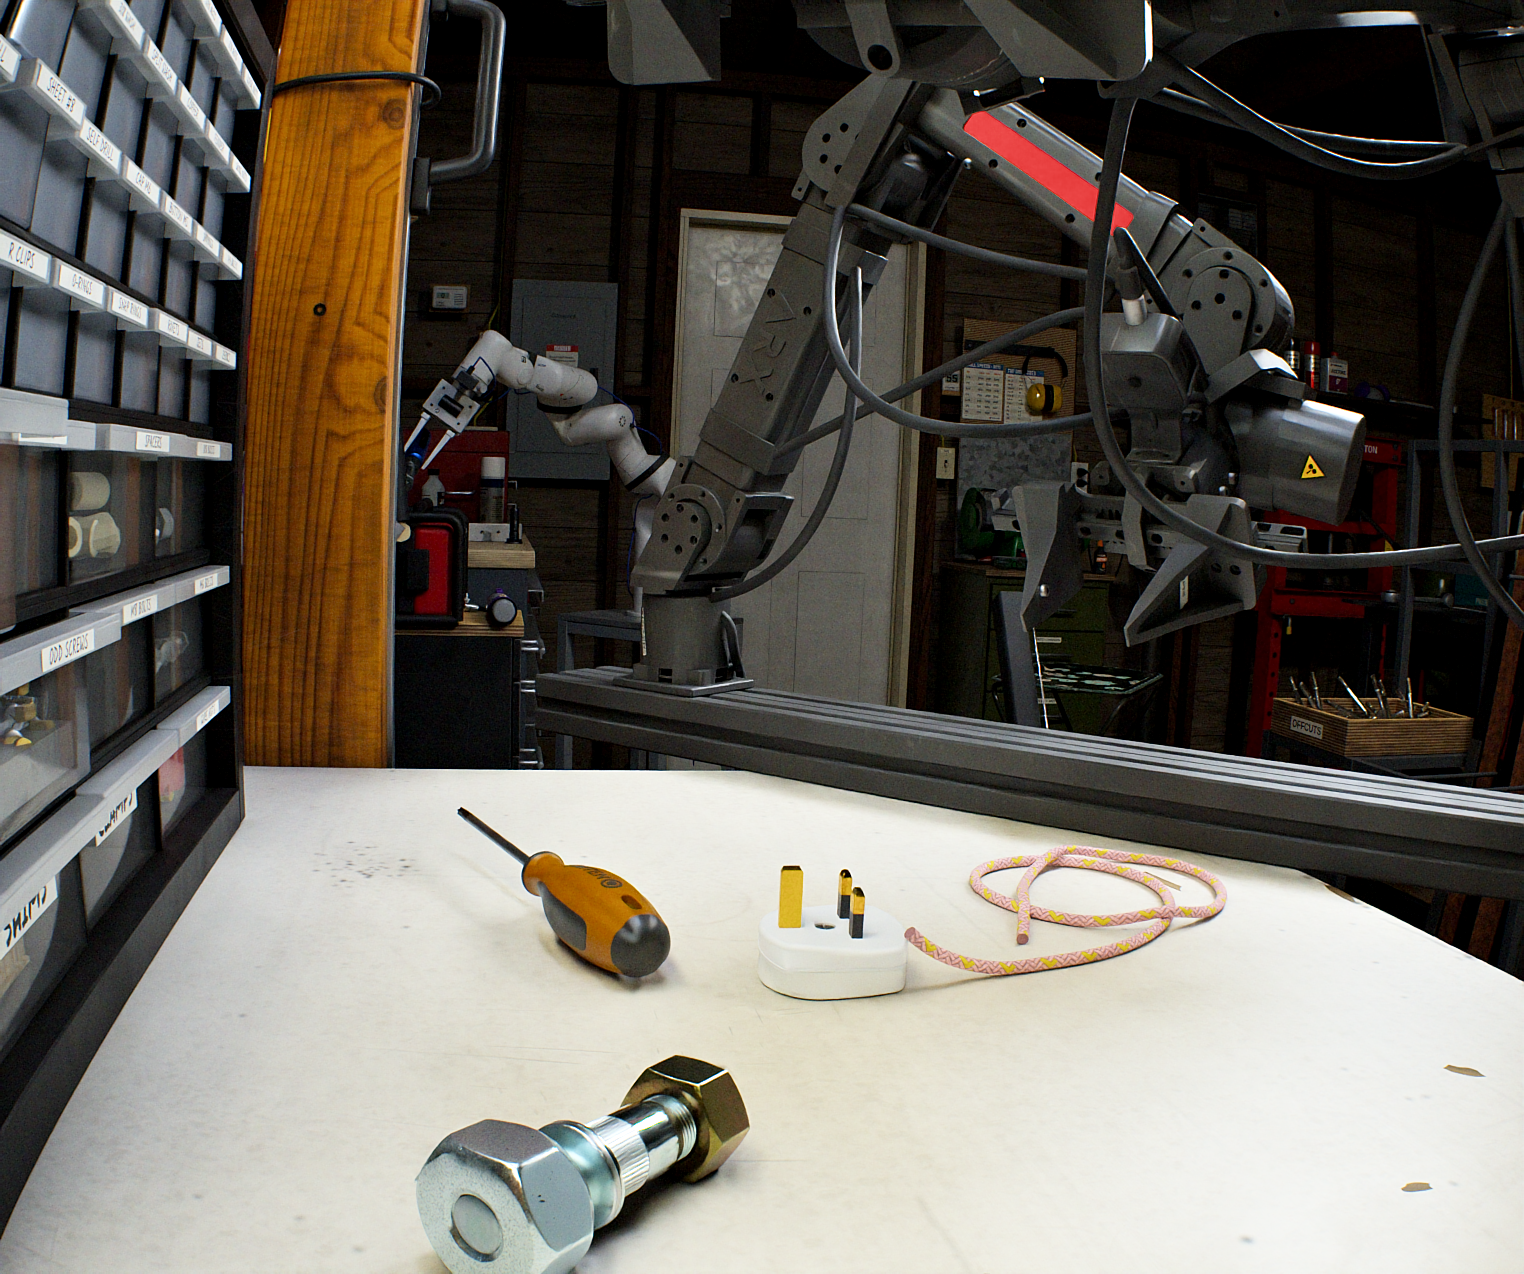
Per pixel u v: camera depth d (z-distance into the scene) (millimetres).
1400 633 2796
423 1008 421
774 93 4404
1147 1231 294
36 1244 239
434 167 778
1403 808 592
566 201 4398
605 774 799
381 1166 313
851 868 617
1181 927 537
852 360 750
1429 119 4616
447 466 3494
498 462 3386
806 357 803
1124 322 599
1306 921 543
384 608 785
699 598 864
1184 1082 382
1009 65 358
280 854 586
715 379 4608
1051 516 633
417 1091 359
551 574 4568
